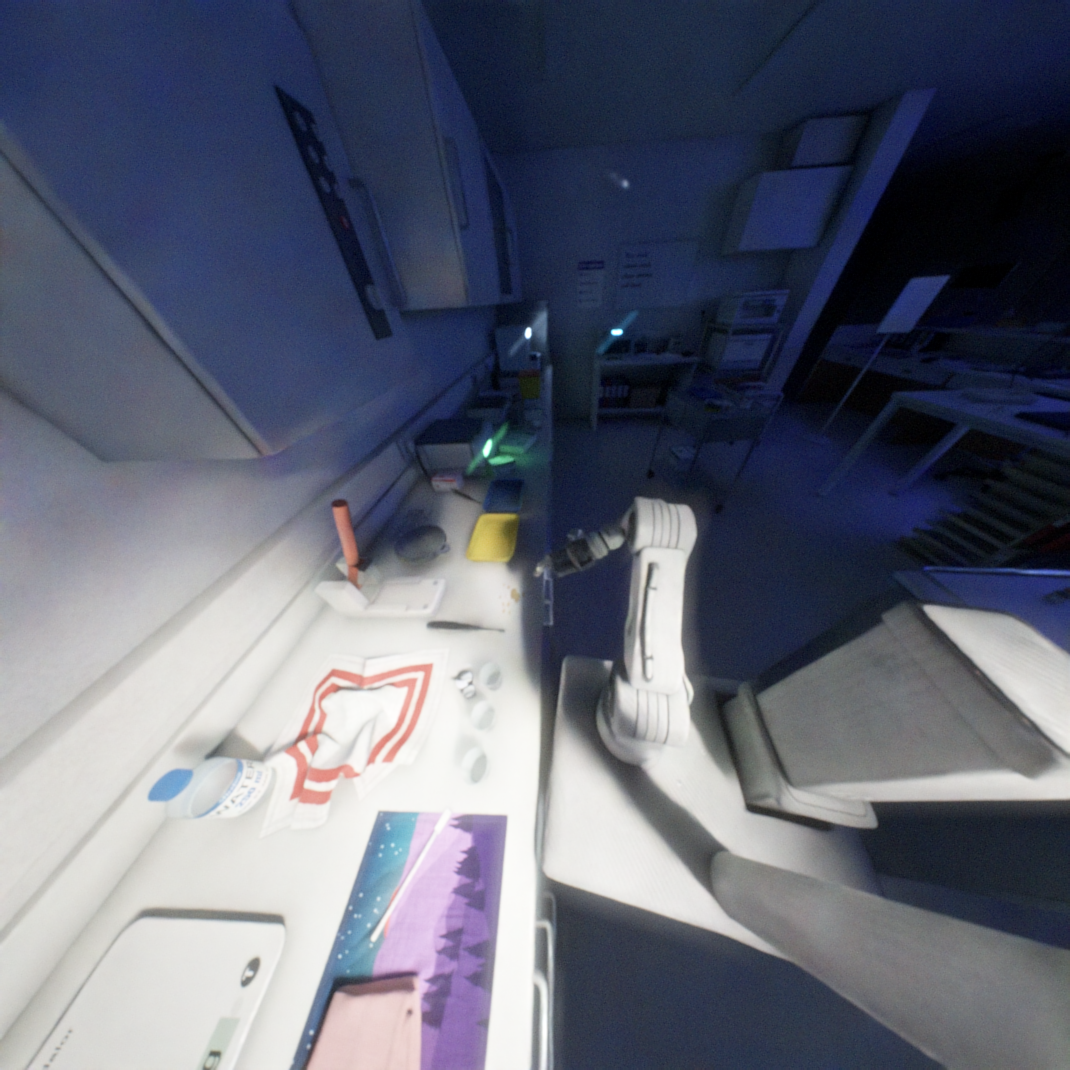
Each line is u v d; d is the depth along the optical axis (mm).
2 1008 285
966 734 174
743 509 2253
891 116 1990
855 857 328
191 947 312
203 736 448
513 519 908
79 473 347
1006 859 500
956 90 1930
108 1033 276
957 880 562
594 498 2466
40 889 313
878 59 1622
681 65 1588
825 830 347
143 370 280
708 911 304
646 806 365
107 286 234
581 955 758
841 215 2349
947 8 1336
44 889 312
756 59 1575
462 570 757
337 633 626
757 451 3038
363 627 635
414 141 768
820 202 2355
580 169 2481
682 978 727
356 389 493
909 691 205
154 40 250
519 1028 278
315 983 301
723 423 1687
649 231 2740
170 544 427
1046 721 149
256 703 520
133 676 359
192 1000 288
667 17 1306
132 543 389
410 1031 274
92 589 355
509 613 647
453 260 935
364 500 792
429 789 418
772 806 359
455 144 782
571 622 1535
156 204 249
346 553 542
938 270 5631
